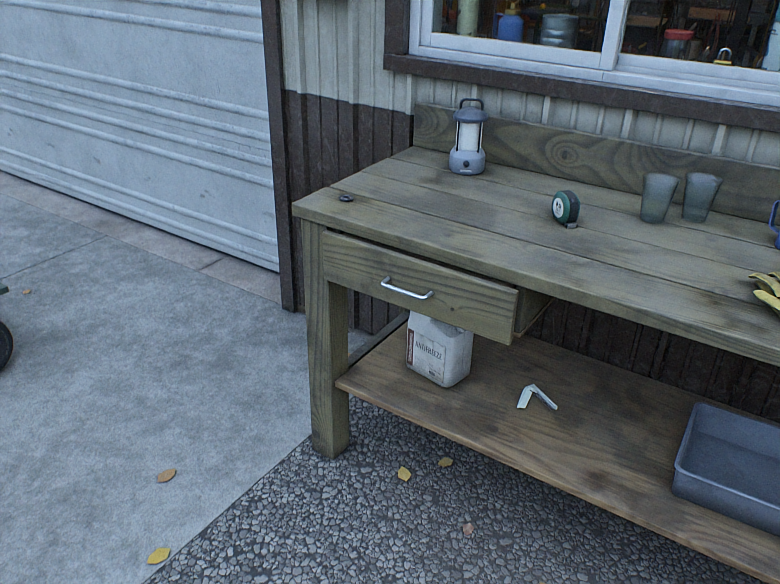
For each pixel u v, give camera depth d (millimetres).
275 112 2455
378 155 2300
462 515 1932
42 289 3014
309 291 1845
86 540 1835
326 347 1903
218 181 3130
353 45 2159
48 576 1735
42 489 1991
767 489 1620
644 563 1800
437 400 1897
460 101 1867
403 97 2151
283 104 2432
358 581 1738
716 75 1675
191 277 3132
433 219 1650
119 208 3698
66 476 2037
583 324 2100
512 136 1946
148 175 3420
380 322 2629
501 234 1588
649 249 1521
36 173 4042
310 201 1737
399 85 2141
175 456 2118
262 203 3020
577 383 1975
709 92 1657
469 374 2005
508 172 1950
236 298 2972
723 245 1547
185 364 2541
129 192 3567
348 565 1780
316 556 1803
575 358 2085
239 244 3232
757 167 1618
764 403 1888
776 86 1606
